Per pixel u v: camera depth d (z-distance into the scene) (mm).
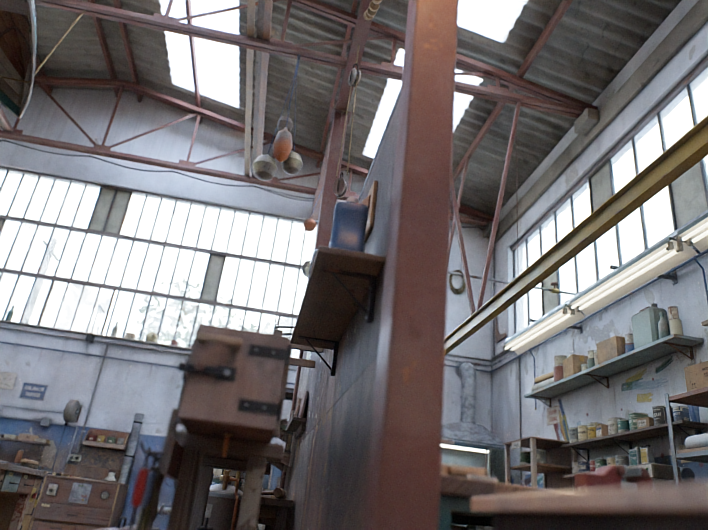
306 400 4144
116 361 7809
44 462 7183
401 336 1578
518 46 6693
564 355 6389
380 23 7004
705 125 2826
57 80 9076
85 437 7245
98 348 7834
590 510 881
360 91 8129
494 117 7564
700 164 5092
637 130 6118
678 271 5008
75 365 7696
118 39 8679
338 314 2555
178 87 9313
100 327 8173
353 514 1819
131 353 7885
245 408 1600
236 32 7871
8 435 7042
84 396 7565
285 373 1793
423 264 1678
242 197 9359
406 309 1612
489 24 6561
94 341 7841
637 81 6047
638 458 4921
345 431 2253
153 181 9191
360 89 8114
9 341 7669
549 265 4218
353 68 5705
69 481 6605
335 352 2907
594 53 6459
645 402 5147
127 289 8483
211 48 8240
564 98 6848
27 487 4754
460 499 1567
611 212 3522
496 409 8317
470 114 7867
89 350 7803
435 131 1878
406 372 1540
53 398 7490
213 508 2860
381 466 1437
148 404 7666
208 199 9238
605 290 5185
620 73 6504
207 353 1644
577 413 6205
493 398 8489
